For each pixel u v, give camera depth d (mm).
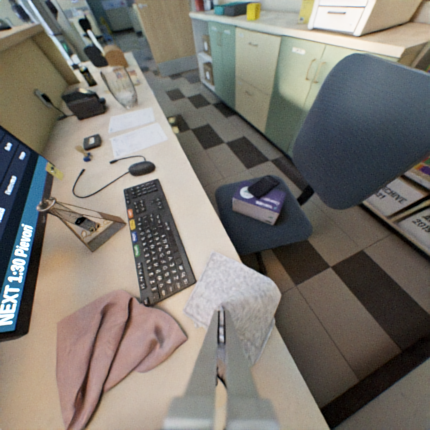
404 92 317
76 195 561
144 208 474
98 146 732
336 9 795
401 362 722
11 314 239
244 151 1776
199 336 307
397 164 352
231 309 187
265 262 1079
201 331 311
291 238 657
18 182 354
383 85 347
